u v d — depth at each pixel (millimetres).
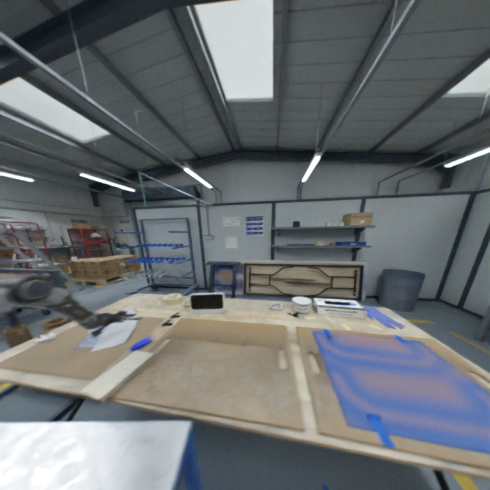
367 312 929
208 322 834
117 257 3774
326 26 2070
